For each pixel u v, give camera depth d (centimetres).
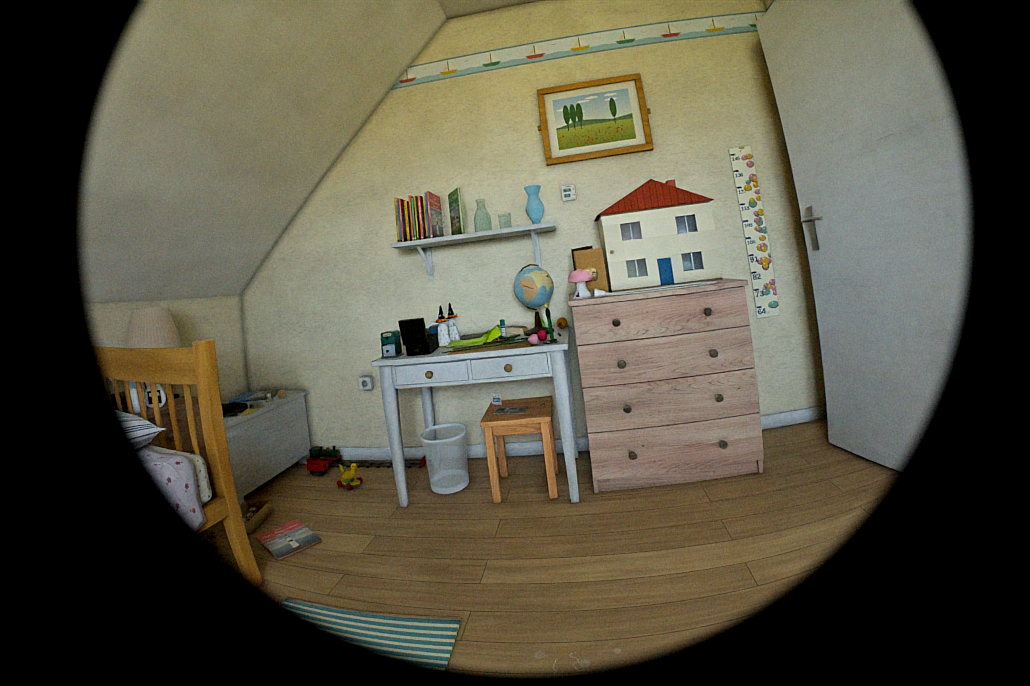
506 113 220.2
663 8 214.8
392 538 135.8
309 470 193.0
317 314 222.9
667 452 151.7
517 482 172.4
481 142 220.3
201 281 194.3
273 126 176.0
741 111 203.8
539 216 198.2
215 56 131.0
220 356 207.5
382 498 166.7
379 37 196.1
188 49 120.3
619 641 79.8
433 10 215.6
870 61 122.0
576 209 209.9
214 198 171.2
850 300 144.3
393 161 226.0
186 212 161.5
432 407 204.0
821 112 149.2
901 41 106.9
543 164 214.6
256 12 133.8
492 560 120.1
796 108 162.7
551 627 88.5
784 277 193.0
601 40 217.4
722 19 209.8
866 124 128.7
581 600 97.8
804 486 130.7
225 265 203.7
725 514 126.2
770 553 100.5
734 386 151.0
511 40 224.2
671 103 209.0
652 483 154.0
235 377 215.5
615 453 154.2
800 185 166.6
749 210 198.1
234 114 154.0
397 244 197.6
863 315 138.1
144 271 157.3
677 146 206.4
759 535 110.6
